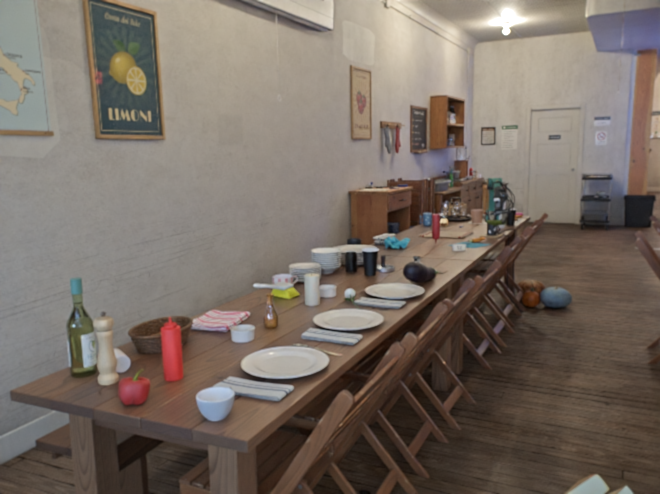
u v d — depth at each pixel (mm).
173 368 1794
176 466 2810
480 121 11346
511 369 3924
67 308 3185
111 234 3429
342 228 6295
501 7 8347
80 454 1835
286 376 1755
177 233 3938
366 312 2430
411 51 7991
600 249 8262
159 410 1601
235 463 1581
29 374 3004
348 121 6289
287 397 1664
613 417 3222
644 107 10220
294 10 4960
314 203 5685
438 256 3747
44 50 2985
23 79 2888
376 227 6317
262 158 4820
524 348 4322
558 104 10717
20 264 2924
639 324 4844
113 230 3441
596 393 3530
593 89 10462
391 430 2703
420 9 8140
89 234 3288
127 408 1619
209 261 4262
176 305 3967
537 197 11154
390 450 2909
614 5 7253
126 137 3468
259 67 4715
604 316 5082
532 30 10095
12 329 2906
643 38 9199
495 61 11068
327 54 5768
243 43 4504
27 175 2934
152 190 3708
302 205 5471
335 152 6043
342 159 6204
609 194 9855
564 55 10571
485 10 8499
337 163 6099
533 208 11214
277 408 1595
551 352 4230
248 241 4699
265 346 2104
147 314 3726
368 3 6600
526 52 10823
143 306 3691
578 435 3030
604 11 7306
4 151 2820
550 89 10749
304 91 5393
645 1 7117
